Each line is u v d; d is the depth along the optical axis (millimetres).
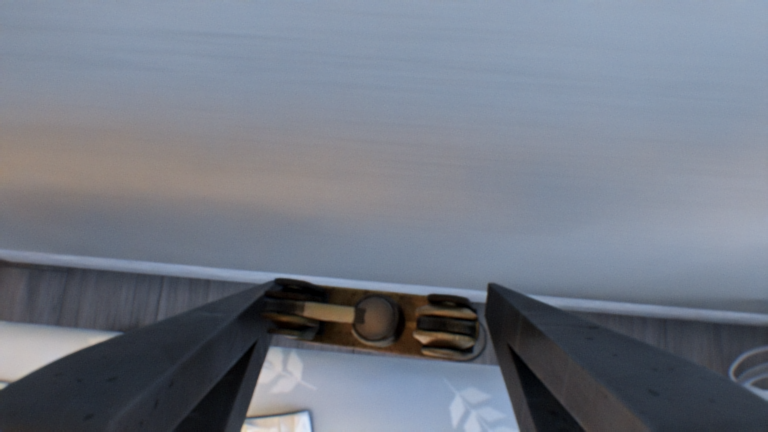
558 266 723
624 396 79
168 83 300
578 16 212
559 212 477
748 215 437
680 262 631
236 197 525
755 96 258
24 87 322
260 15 230
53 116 363
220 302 122
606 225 504
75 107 345
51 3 235
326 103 307
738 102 265
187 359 92
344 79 278
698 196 403
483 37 232
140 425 78
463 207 488
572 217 488
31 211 681
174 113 340
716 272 669
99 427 71
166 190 523
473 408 201
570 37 226
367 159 390
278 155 399
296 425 197
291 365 207
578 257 655
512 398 125
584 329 106
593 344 99
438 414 201
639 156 340
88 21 246
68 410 73
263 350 134
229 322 110
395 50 248
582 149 338
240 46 256
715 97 262
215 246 812
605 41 226
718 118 282
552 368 102
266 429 198
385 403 202
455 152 362
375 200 492
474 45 238
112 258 1056
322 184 459
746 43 218
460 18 220
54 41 266
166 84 302
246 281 1119
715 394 79
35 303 1138
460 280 926
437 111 305
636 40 224
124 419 73
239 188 493
